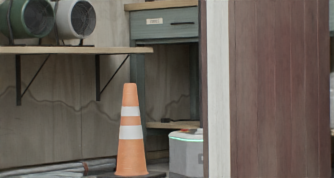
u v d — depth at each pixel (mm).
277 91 1805
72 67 4552
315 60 2081
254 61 1672
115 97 4782
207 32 1443
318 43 2106
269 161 1756
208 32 1442
